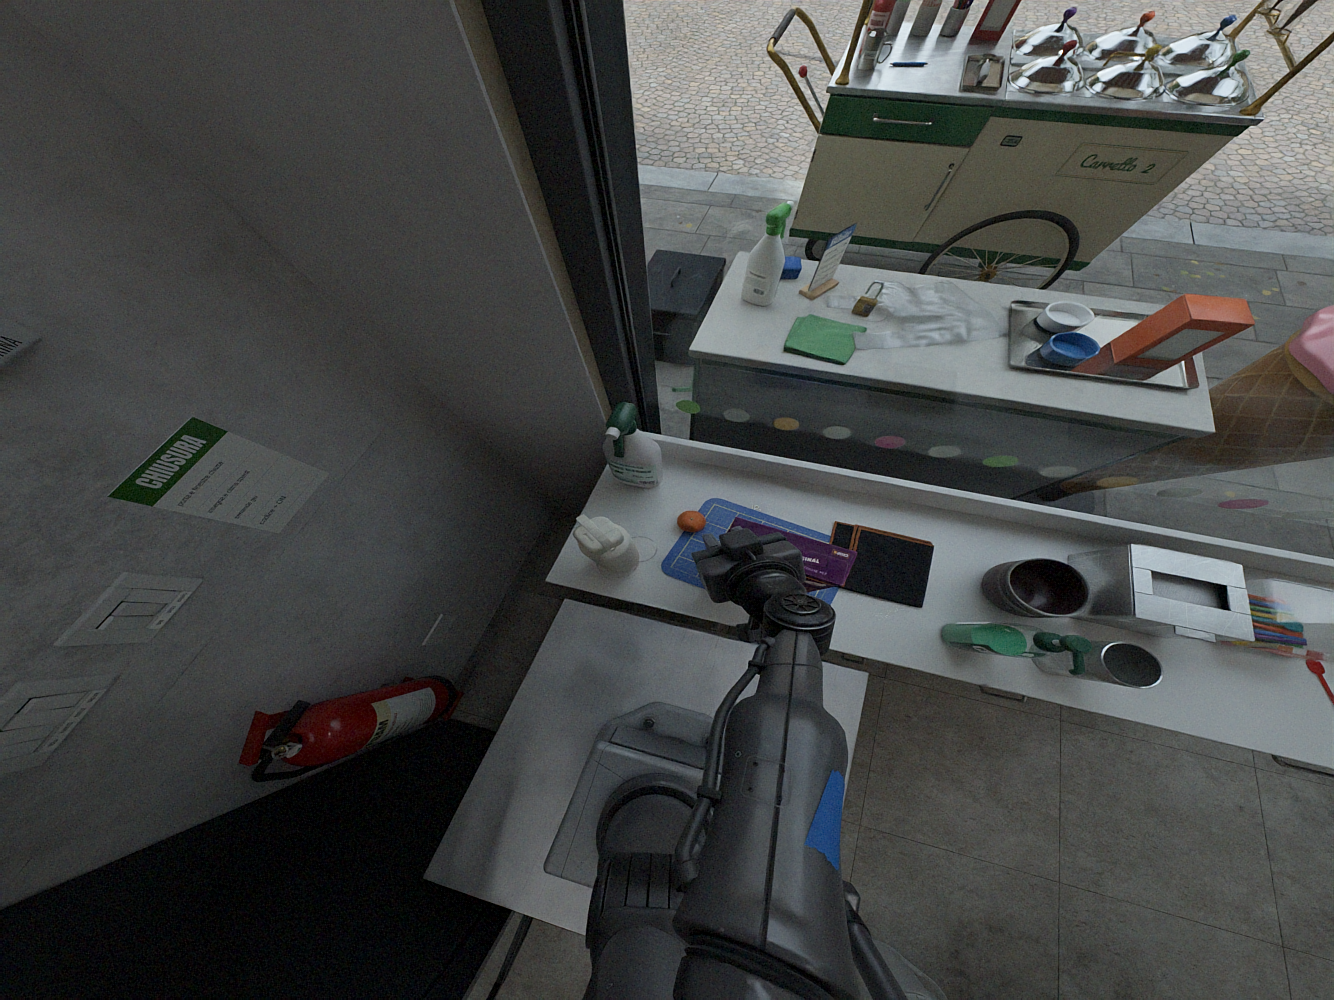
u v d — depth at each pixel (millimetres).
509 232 397
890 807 1283
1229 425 1022
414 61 278
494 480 1158
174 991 439
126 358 420
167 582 515
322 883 619
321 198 410
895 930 1163
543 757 619
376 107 313
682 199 2653
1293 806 1257
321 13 264
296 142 357
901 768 1325
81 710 480
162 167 397
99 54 323
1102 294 2194
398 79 291
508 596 1531
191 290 447
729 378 1010
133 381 430
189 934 500
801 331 936
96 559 453
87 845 543
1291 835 1228
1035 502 1691
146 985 438
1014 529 715
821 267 923
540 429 881
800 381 957
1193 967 1116
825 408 1039
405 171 360
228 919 530
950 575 685
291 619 709
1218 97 1268
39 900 498
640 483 740
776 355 923
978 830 1253
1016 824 1257
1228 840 1227
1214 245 2334
